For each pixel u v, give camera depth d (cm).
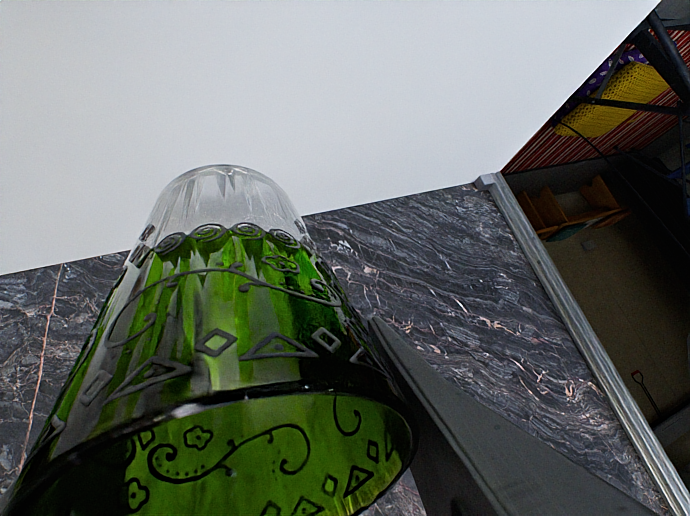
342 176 59.4
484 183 78.0
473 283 70.0
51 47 27.7
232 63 34.2
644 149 332.7
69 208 44.0
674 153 355.0
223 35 31.5
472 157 69.8
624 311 326.8
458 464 5.0
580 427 63.0
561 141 248.5
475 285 69.9
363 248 67.3
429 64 43.3
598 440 62.8
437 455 5.8
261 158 48.1
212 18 29.9
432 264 69.6
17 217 42.4
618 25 49.1
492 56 45.9
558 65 52.6
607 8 45.4
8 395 46.0
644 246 371.9
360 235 68.3
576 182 352.0
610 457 62.0
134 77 32.1
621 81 170.6
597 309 319.3
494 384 62.4
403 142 56.6
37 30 26.4
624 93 175.7
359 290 63.6
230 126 41.2
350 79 41.1
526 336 68.0
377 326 8.0
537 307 71.3
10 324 49.1
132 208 48.1
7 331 48.7
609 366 66.3
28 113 31.7
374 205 72.0
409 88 45.9
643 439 61.8
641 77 168.2
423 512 51.8
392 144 56.0
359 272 65.1
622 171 333.9
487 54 45.3
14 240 45.7
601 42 51.2
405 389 6.6
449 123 56.3
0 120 31.4
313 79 39.3
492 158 73.3
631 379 297.2
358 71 40.5
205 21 29.9
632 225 381.0
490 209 79.1
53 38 27.2
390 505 51.1
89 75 30.6
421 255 69.8
